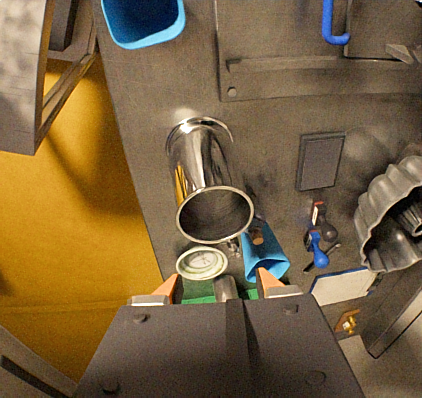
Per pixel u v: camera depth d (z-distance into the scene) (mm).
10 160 1283
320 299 781
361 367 1184
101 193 1495
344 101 407
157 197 477
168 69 350
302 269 670
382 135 455
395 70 363
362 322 989
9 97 436
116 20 241
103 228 1653
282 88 369
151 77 353
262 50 334
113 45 319
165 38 238
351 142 457
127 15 280
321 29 321
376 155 481
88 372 94
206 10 308
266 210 529
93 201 1521
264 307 129
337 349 95
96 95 1167
